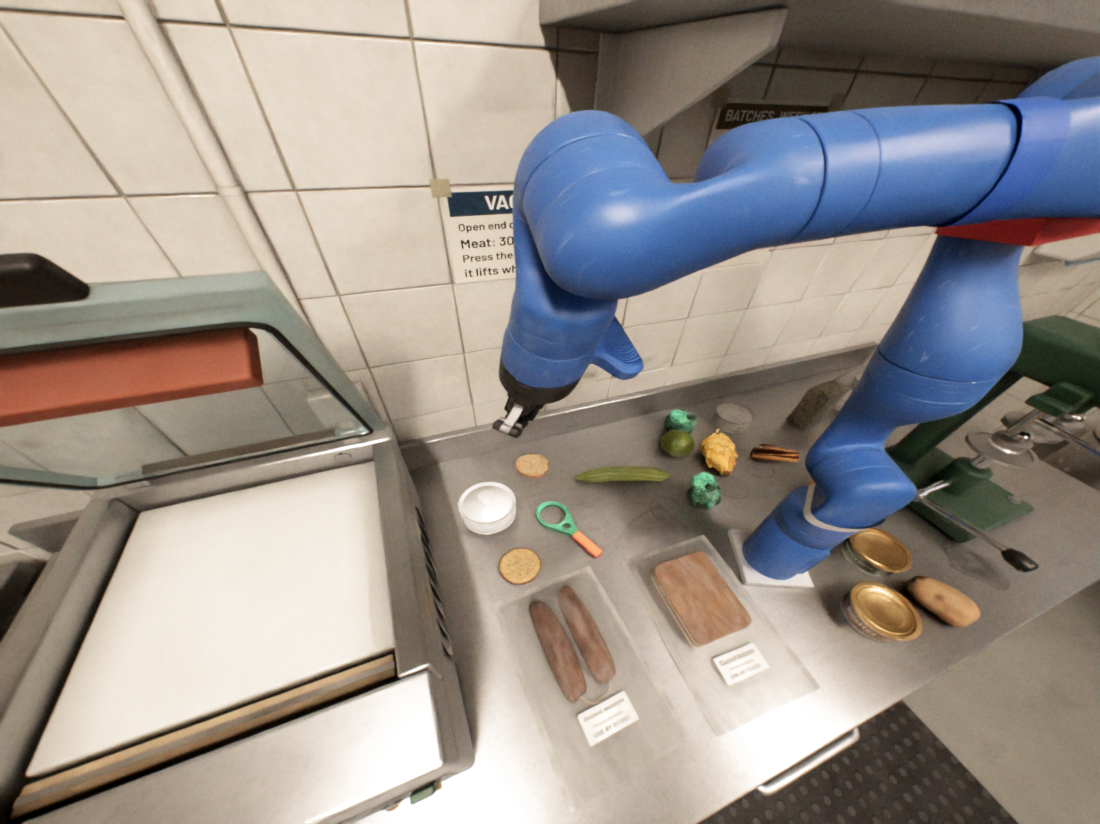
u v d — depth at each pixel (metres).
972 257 0.308
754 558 0.670
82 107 0.358
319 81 0.399
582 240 0.164
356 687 0.371
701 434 0.969
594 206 0.159
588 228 0.161
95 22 0.329
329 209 0.479
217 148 0.397
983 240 0.286
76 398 0.231
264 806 0.285
